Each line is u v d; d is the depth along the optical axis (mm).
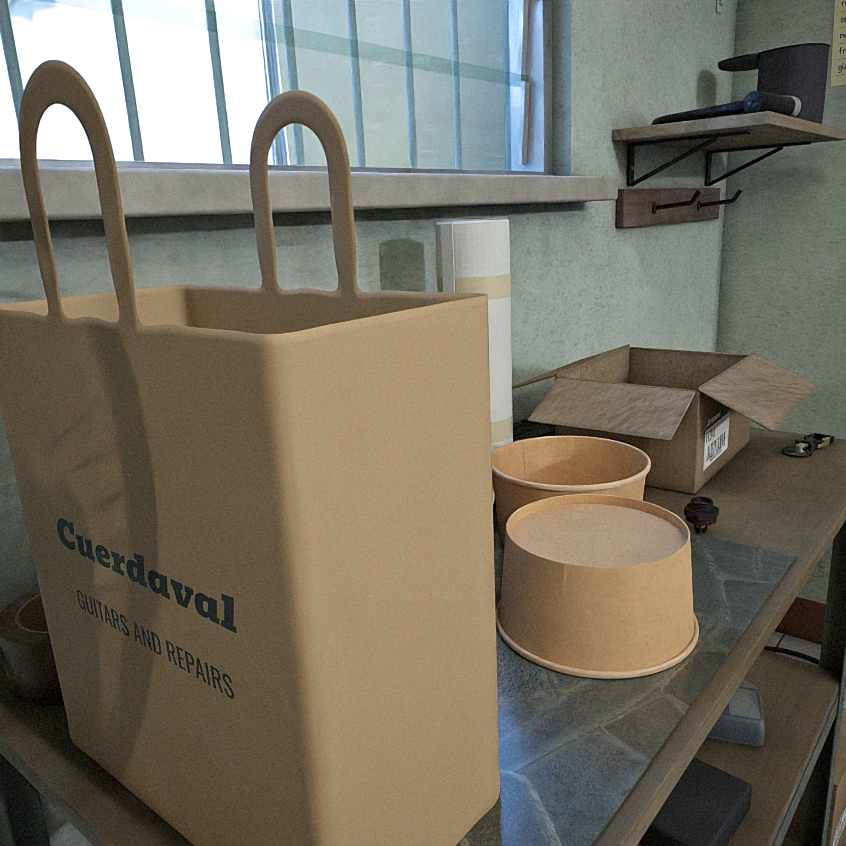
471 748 369
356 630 288
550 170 1166
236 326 451
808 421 1705
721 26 1543
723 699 478
